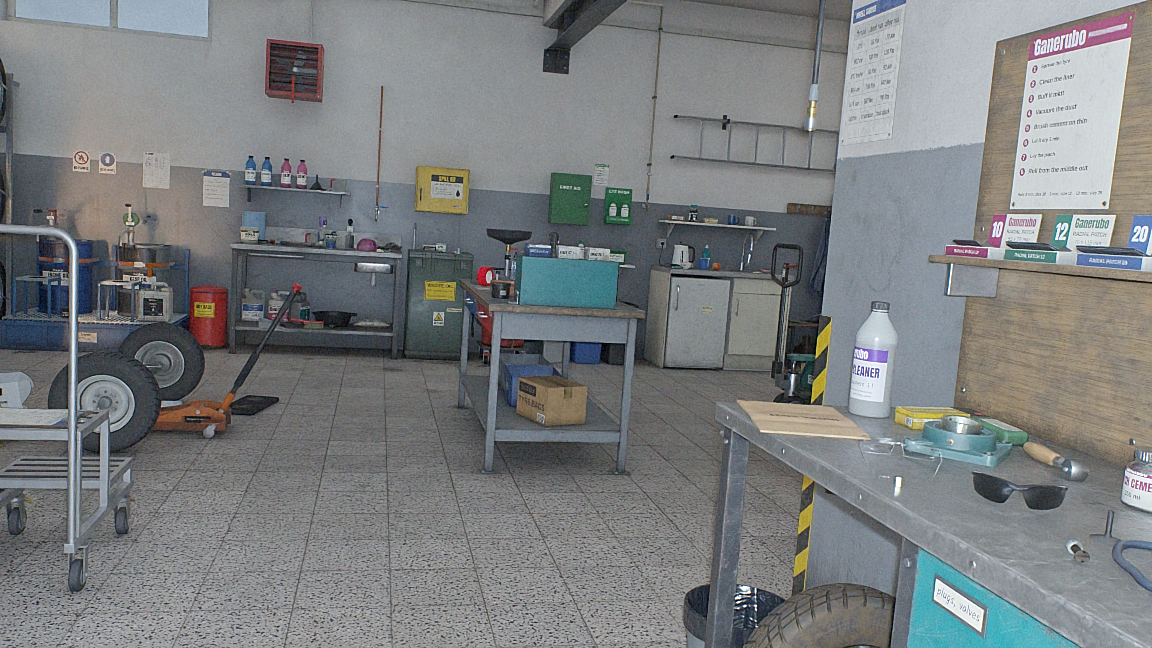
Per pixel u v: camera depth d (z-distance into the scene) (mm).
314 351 7741
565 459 4781
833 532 2674
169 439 4626
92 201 7518
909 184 2371
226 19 7563
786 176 8788
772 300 8308
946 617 1186
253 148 7732
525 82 8149
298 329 7427
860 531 2529
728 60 8522
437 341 7718
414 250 7827
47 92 7349
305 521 3568
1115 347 1652
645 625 2848
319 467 4318
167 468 4133
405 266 8124
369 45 7828
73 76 7374
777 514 4087
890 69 2482
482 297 4605
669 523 3856
